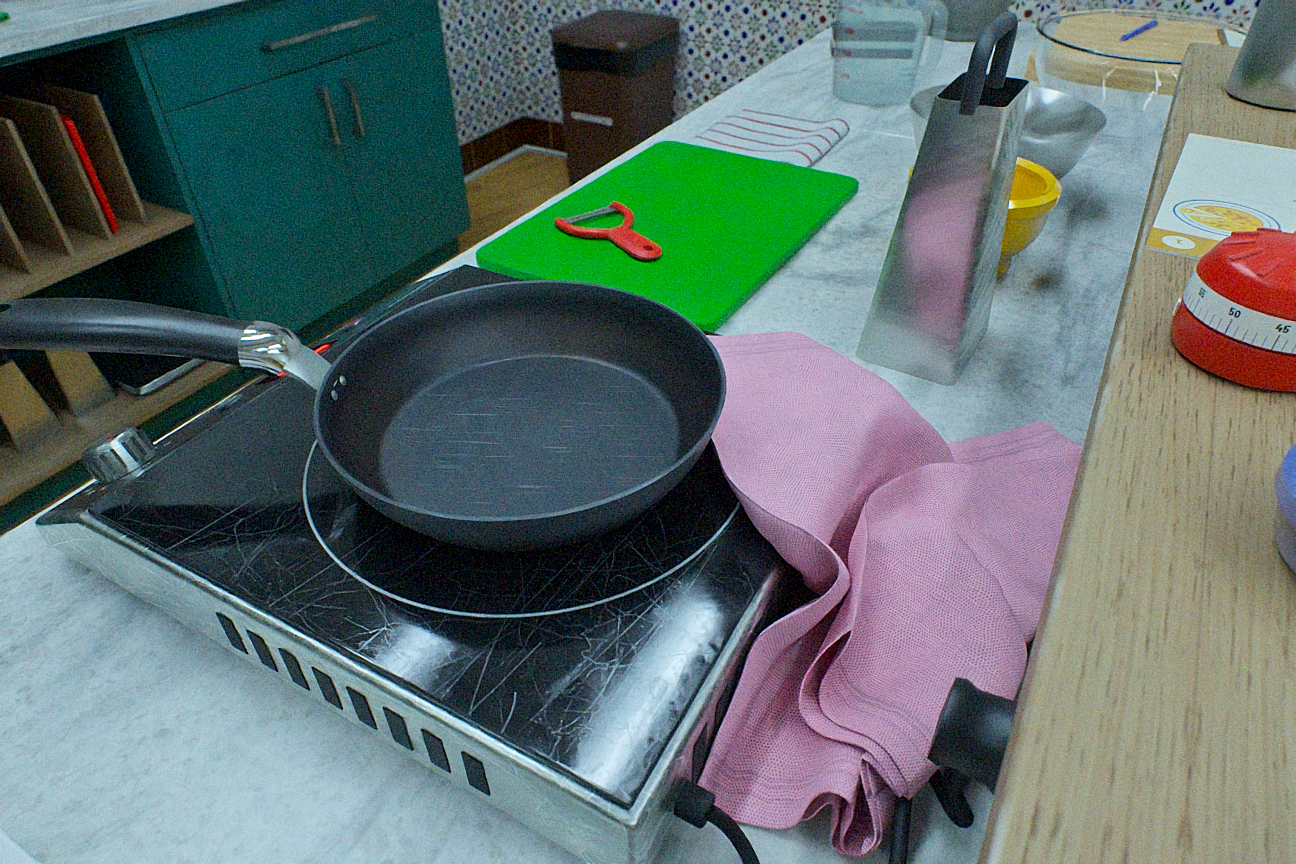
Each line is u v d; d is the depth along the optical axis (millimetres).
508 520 329
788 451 411
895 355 592
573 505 390
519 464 414
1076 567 271
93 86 1733
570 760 294
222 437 439
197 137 1772
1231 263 337
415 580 360
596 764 292
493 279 574
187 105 1733
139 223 1775
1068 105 829
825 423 430
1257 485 301
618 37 2569
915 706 345
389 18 2113
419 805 349
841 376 472
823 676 375
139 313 391
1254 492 298
